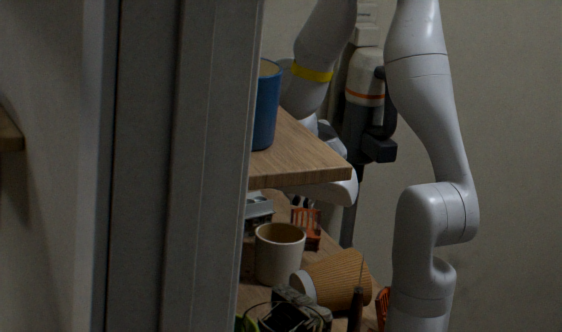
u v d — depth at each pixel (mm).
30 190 1265
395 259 1648
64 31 1102
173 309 1084
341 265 1892
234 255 1118
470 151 3094
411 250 1610
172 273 1067
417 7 1644
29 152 1254
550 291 3495
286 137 1408
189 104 1006
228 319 1145
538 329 3536
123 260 1047
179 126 1010
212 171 1060
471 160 3109
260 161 1327
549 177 3295
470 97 3018
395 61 1621
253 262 2045
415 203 1587
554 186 3321
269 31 2620
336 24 1714
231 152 1063
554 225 3387
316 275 1873
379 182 2969
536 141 3210
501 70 3038
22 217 1307
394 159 2668
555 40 3097
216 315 1128
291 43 2664
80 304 1086
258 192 2162
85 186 1038
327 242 2164
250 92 1055
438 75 1619
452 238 1612
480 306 3357
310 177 1331
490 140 3116
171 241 1053
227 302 1129
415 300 1635
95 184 1012
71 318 1170
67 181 1138
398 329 1661
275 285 1810
